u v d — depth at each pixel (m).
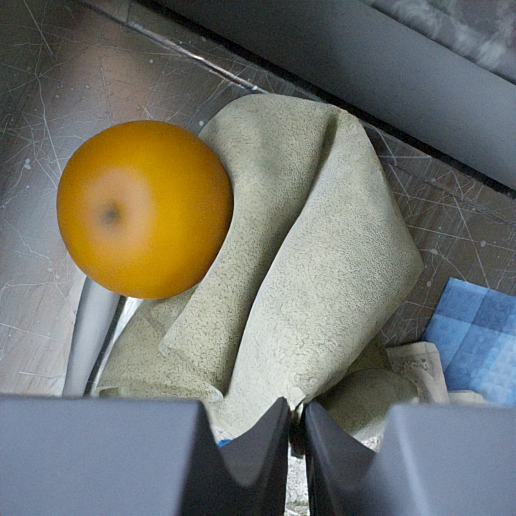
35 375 0.244
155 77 0.237
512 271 0.251
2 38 0.233
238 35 0.369
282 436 0.111
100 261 0.183
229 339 0.187
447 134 0.360
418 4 0.234
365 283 0.173
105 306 0.229
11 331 0.242
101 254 0.181
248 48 0.385
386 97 0.349
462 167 0.424
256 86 0.236
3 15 0.232
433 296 0.250
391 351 0.245
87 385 0.246
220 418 0.210
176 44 0.233
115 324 0.244
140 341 0.221
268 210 0.196
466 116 0.317
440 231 0.248
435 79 0.289
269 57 0.382
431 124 0.357
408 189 0.246
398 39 0.266
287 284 0.172
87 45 0.235
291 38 0.330
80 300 0.229
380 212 0.200
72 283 0.242
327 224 0.188
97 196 0.178
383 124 0.419
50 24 0.233
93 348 0.231
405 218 0.247
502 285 0.251
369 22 0.264
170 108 0.238
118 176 0.175
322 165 0.227
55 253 0.241
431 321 0.250
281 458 0.110
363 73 0.329
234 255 0.188
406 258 0.203
